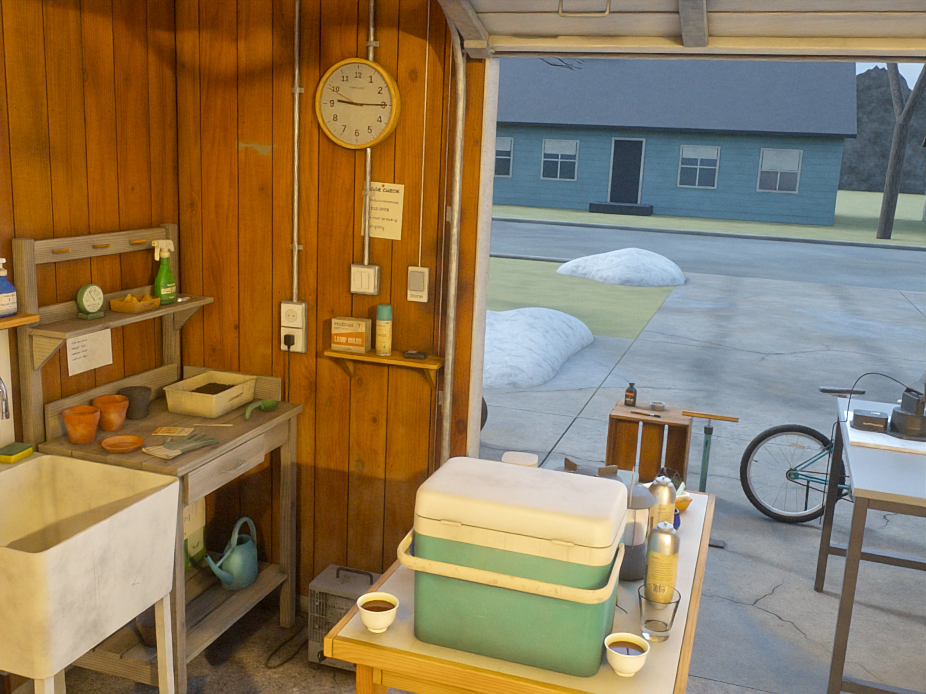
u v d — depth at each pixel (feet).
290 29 10.316
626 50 8.918
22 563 6.888
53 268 9.334
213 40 10.648
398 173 10.226
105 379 10.284
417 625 5.945
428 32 9.801
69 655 7.362
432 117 9.979
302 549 11.584
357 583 10.407
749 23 8.229
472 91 9.786
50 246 9.074
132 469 8.675
